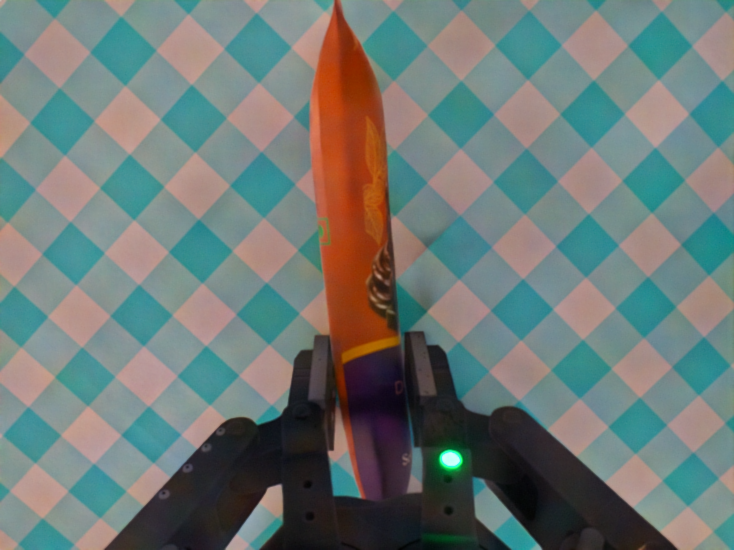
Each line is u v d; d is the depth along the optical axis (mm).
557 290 245
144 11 226
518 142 236
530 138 236
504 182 238
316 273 243
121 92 231
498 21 228
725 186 239
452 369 250
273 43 229
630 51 230
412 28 228
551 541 139
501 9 228
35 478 257
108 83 231
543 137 235
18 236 240
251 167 236
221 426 155
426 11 227
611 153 237
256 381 250
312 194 238
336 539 115
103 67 230
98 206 238
